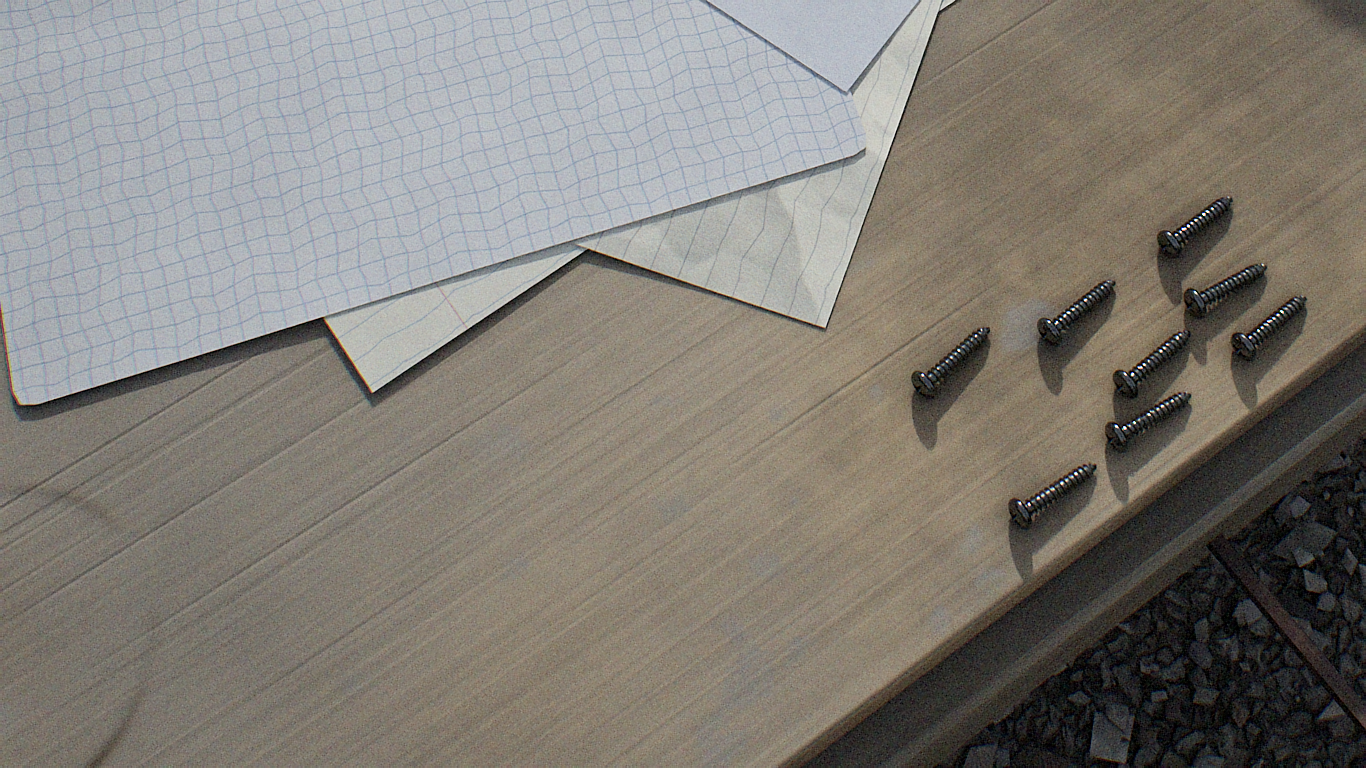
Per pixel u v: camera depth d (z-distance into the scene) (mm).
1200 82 517
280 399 461
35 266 470
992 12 523
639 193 489
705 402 467
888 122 505
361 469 454
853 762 452
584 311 476
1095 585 475
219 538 445
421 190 485
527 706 432
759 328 477
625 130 496
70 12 502
